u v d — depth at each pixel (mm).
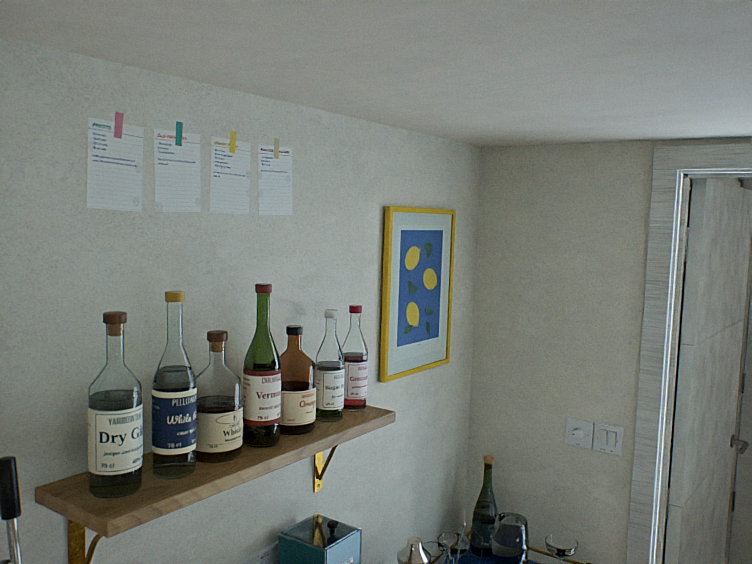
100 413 1039
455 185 2141
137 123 1193
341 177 1671
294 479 1616
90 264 1141
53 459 1115
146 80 1201
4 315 1032
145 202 1220
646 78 1141
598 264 2064
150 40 993
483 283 2288
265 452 1284
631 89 1236
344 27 893
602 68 1079
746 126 1633
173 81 1248
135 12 855
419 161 1957
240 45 1006
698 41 905
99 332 1165
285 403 1380
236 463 1223
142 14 863
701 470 2256
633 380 2025
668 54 978
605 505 2095
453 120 1688
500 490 2297
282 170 1499
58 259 1095
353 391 1566
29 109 1038
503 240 2237
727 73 1086
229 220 1385
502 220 2235
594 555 2124
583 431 2112
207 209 1336
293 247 1549
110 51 1070
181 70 1196
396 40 949
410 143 1911
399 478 2005
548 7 783
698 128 1691
